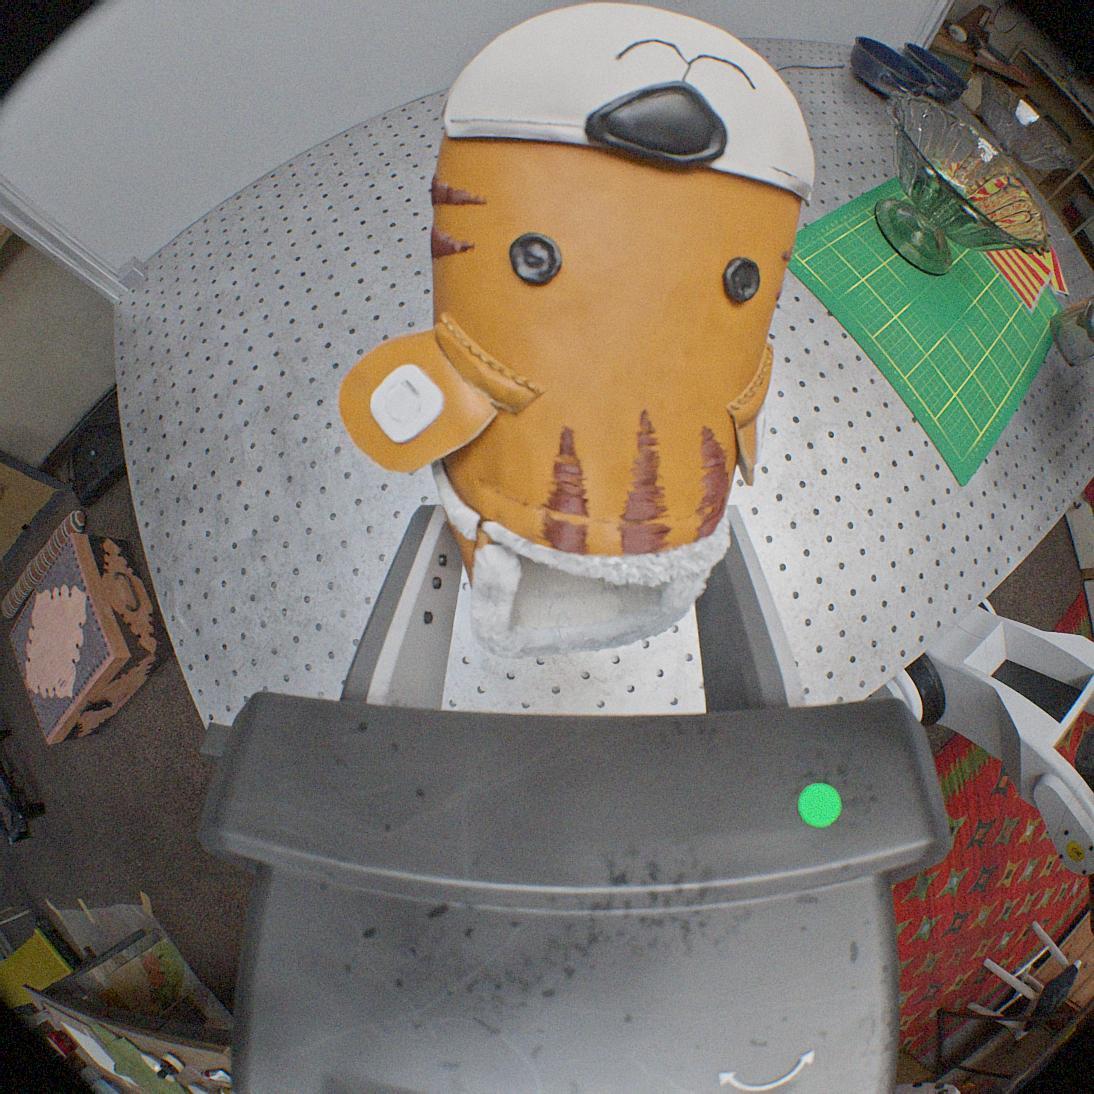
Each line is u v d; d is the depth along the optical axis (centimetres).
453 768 5.8
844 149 44.2
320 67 34.1
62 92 13.3
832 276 42.0
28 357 79.5
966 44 57.8
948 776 109.0
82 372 102.1
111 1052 32.2
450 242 7.1
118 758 114.7
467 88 5.4
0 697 117.1
